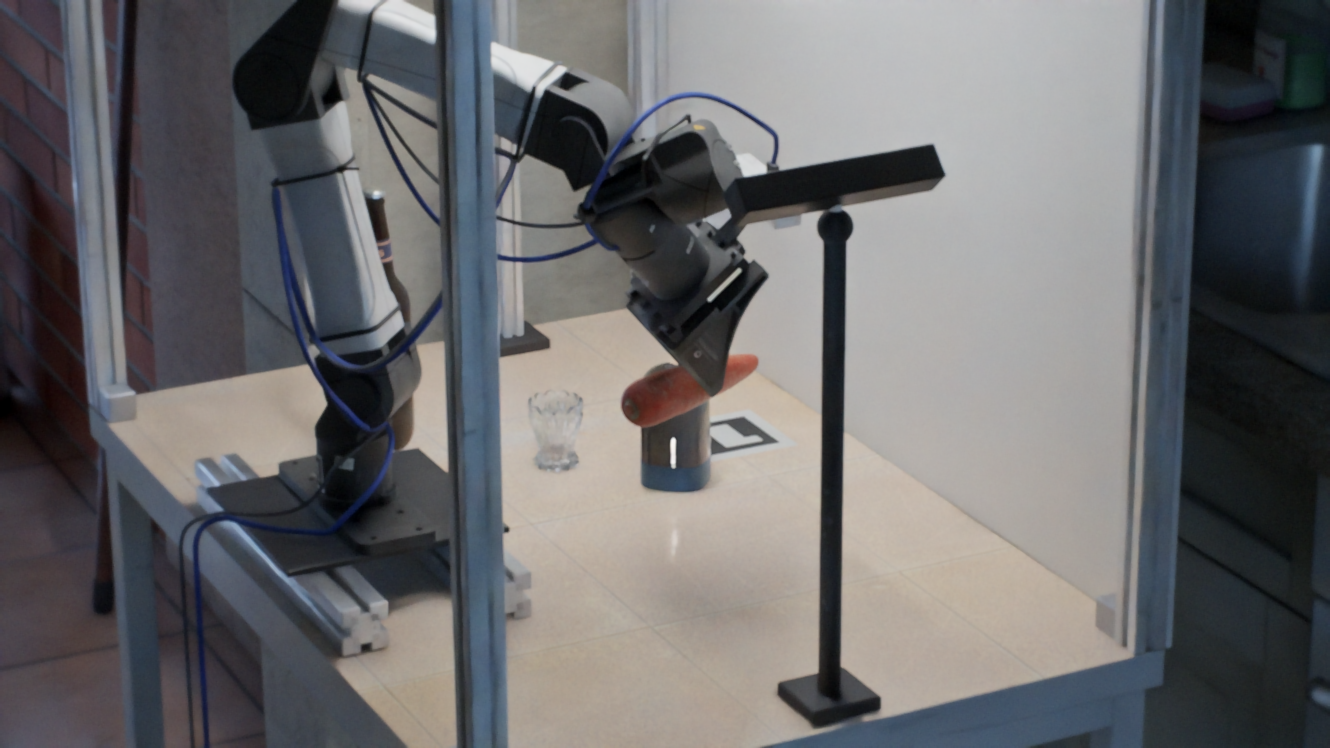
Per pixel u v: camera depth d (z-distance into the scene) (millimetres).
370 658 2667
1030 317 2781
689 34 3267
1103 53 2619
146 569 3219
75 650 4325
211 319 4231
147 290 4494
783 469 3026
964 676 2633
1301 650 2741
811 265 3116
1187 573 2877
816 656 2667
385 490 2810
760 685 2619
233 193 4066
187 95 4171
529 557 2848
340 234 2722
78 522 4710
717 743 2528
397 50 2652
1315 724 2718
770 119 3142
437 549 2796
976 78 2796
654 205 2651
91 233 3098
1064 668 2646
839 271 2459
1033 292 2770
